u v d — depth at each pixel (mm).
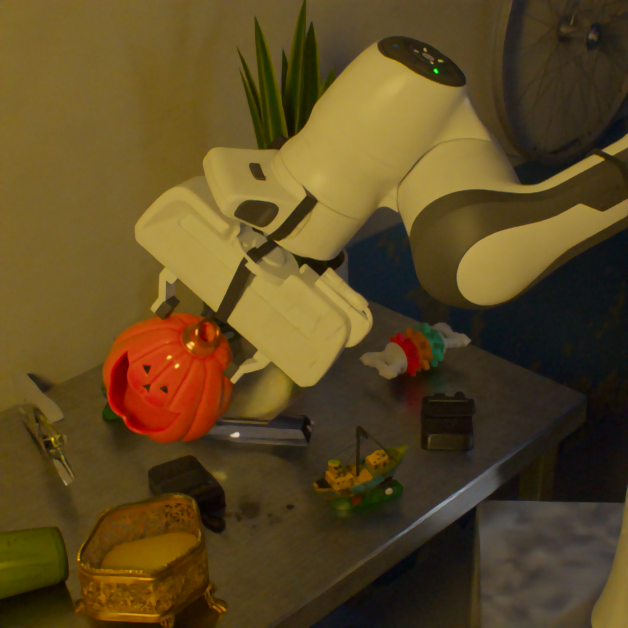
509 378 1591
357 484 1336
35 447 1469
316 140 873
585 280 2644
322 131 866
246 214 874
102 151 1536
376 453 1349
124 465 1434
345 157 862
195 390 986
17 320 1527
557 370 2691
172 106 1597
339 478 1331
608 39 2372
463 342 1611
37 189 1480
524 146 2135
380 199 912
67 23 1426
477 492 1412
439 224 832
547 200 828
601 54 2371
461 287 842
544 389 1565
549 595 1310
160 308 994
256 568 1265
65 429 1503
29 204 1479
